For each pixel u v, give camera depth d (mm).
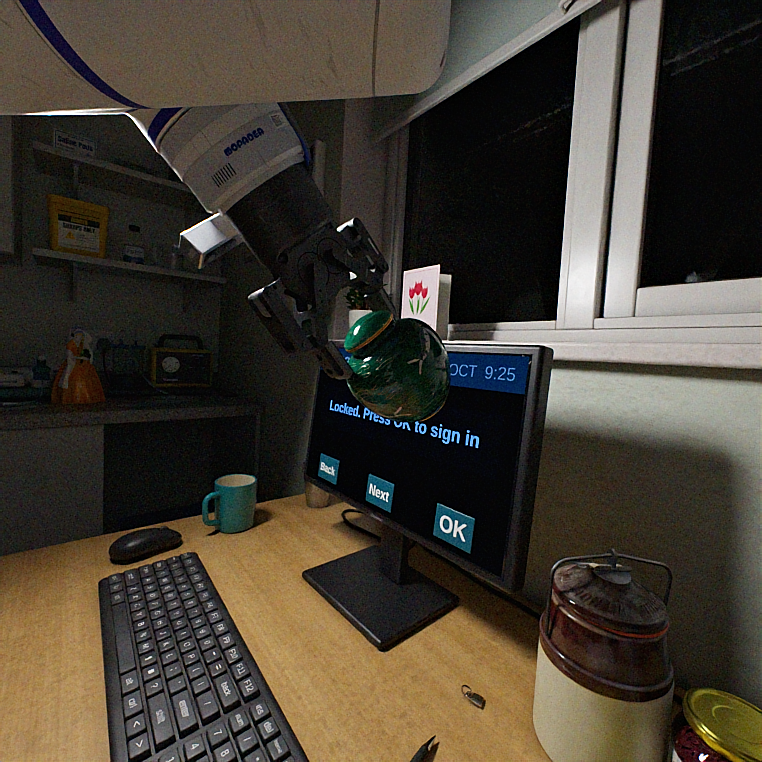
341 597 567
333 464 691
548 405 589
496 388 463
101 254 1422
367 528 821
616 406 516
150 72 148
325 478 705
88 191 1536
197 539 737
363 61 136
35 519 1072
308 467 754
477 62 778
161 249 1708
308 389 1180
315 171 1083
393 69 140
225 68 143
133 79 152
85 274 1550
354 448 654
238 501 764
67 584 582
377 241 1133
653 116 637
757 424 410
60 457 1095
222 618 492
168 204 1701
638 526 496
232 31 130
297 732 376
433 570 673
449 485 499
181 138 254
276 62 139
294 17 124
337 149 1058
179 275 1548
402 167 1092
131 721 358
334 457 694
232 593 582
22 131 1406
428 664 467
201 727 359
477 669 464
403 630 508
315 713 397
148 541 662
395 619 526
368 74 142
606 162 668
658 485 479
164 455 1780
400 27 124
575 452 558
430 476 524
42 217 1457
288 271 308
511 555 428
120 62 144
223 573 631
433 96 871
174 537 696
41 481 1073
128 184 1506
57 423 1067
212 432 1885
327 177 1099
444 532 495
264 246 299
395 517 565
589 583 365
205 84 152
